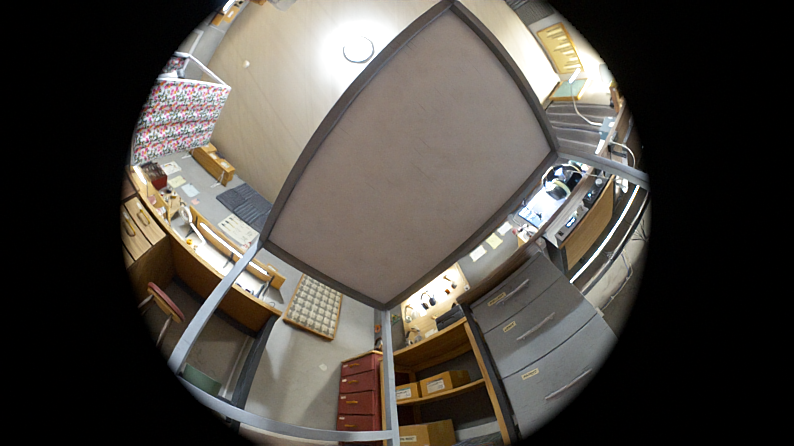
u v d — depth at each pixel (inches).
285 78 60.52
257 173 80.42
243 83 57.62
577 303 13.01
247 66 53.38
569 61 40.63
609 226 22.92
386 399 18.16
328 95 66.79
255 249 23.35
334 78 63.36
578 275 25.14
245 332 35.50
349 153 21.39
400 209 25.38
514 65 14.81
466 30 13.97
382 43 56.77
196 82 21.36
